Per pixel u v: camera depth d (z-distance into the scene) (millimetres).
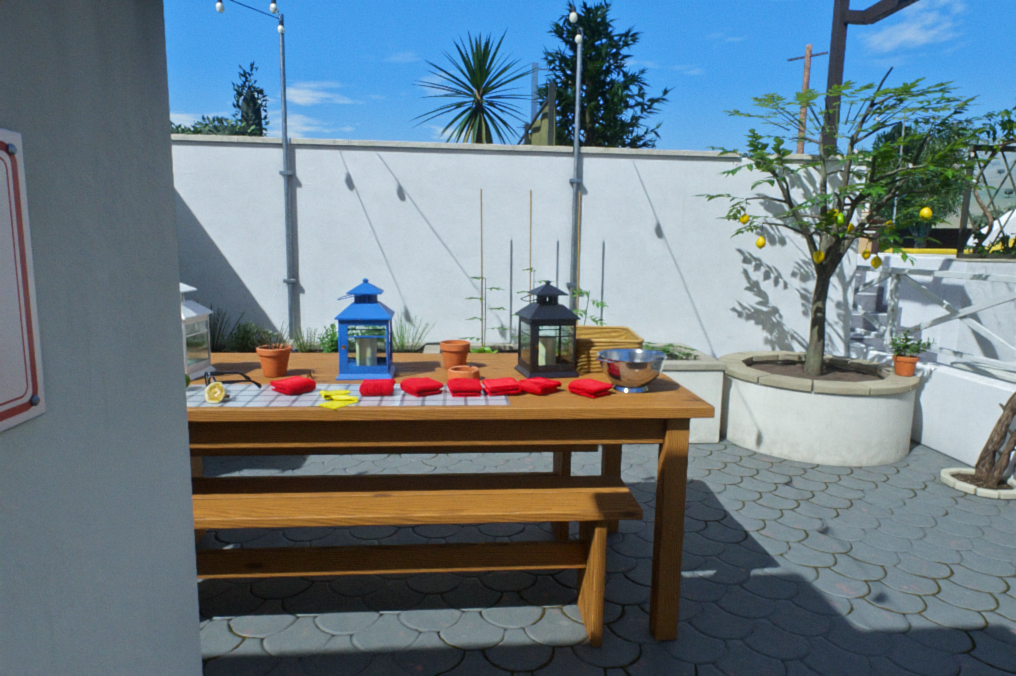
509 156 4228
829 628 2027
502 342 4409
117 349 513
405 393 1905
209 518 1731
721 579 2308
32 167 409
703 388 3805
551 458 3549
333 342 3891
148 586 567
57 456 436
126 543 528
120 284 517
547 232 4324
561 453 2460
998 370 3774
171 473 611
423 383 1896
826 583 2295
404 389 1904
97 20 482
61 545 441
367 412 1734
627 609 2110
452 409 1754
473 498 1896
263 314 4239
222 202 4113
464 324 4367
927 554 2524
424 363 2365
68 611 450
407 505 1838
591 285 4404
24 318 395
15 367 387
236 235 4150
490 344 4308
